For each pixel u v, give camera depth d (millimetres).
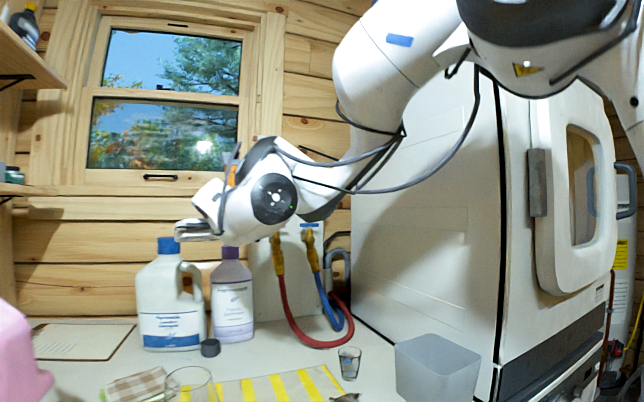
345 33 1096
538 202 408
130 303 771
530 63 179
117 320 732
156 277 585
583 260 458
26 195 502
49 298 665
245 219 355
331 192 442
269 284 828
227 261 679
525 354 438
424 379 397
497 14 146
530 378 451
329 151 1058
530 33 145
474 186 476
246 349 638
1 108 544
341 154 1080
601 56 149
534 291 438
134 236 783
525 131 434
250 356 605
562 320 493
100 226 743
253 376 523
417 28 235
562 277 419
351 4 1115
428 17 228
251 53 1031
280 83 956
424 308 591
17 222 635
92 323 684
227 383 489
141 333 576
